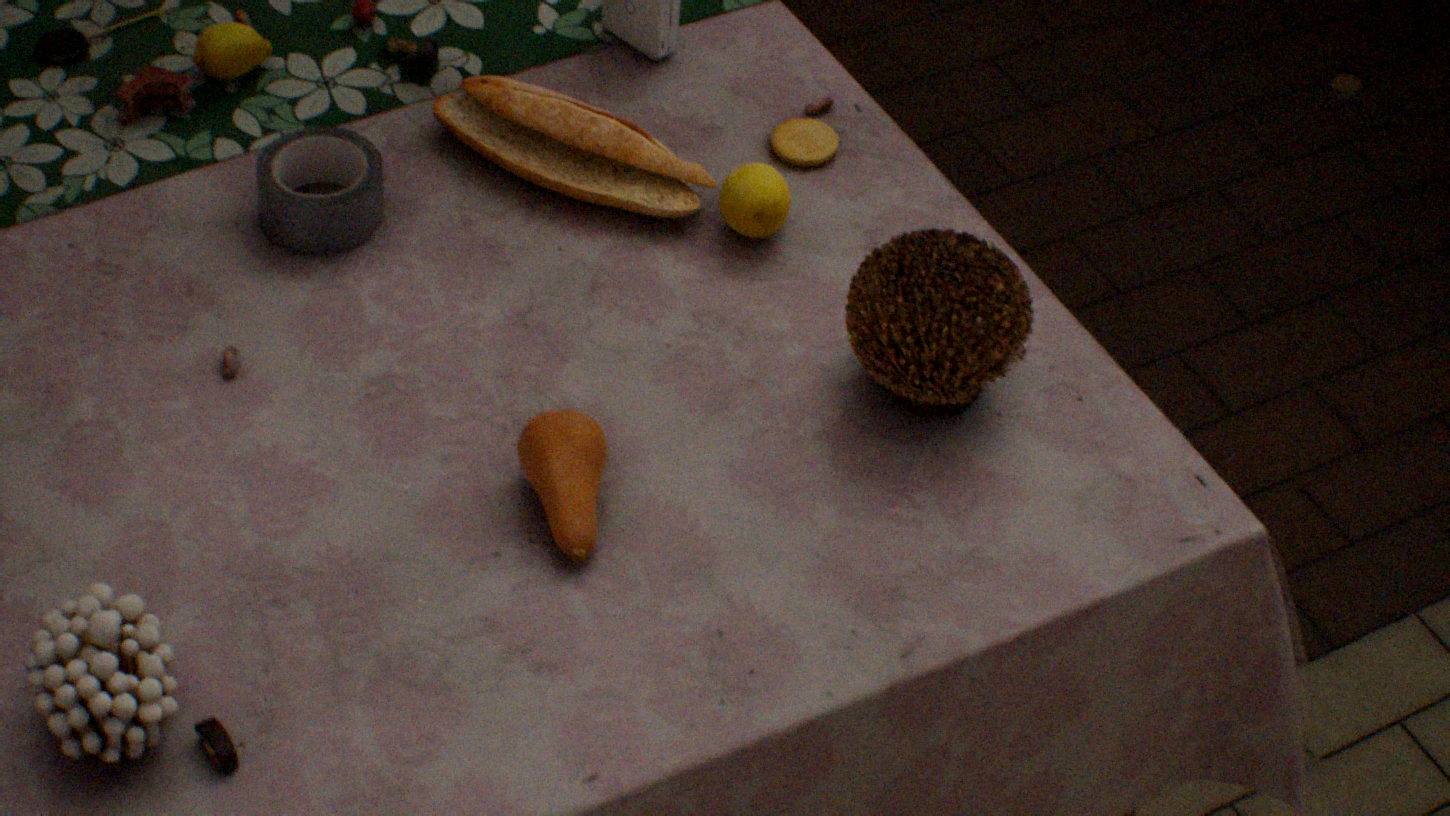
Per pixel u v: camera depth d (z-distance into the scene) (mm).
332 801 1870
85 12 2494
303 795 1871
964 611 2037
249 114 2397
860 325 2127
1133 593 2077
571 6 2543
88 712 1830
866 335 2128
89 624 1847
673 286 2274
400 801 1874
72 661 1838
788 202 2296
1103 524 2111
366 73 2450
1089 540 2098
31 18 2483
